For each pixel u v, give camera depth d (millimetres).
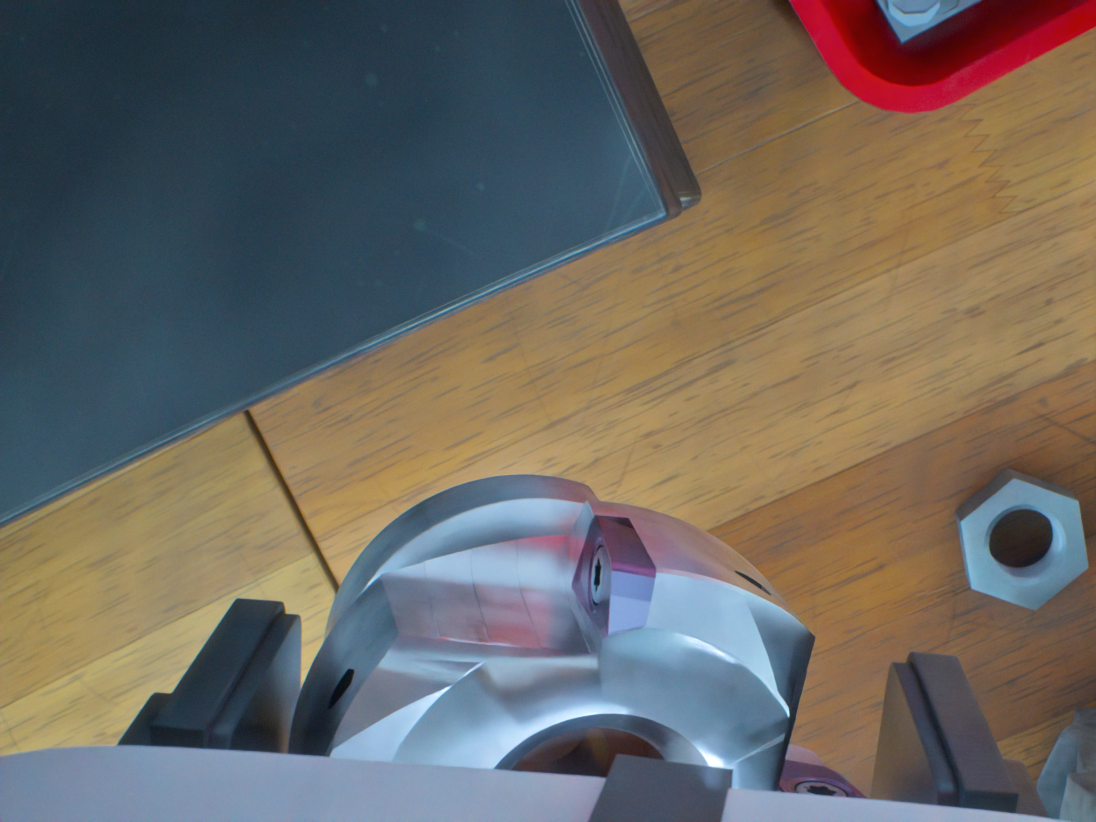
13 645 479
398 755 174
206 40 287
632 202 292
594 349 448
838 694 471
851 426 450
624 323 446
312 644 475
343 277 298
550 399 452
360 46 286
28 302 302
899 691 190
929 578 460
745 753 186
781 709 185
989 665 466
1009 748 473
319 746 172
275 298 300
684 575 172
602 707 178
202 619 474
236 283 299
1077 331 440
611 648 176
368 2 284
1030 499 437
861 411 449
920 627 464
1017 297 438
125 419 307
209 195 295
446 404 454
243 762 124
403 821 117
